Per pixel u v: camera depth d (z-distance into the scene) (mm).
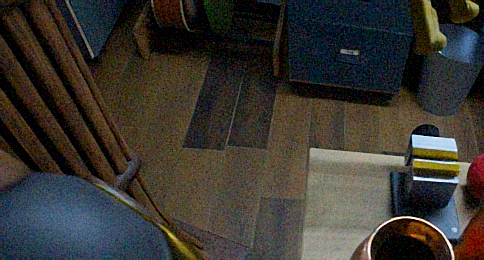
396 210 535
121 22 1914
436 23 421
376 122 1908
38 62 556
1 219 113
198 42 1952
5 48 510
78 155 675
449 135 1968
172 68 1819
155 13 1648
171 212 1430
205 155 1596
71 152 660
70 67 607
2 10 481
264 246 1434
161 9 1638
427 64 1854
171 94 1733
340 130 1829
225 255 1245
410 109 2013
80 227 121
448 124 2011
